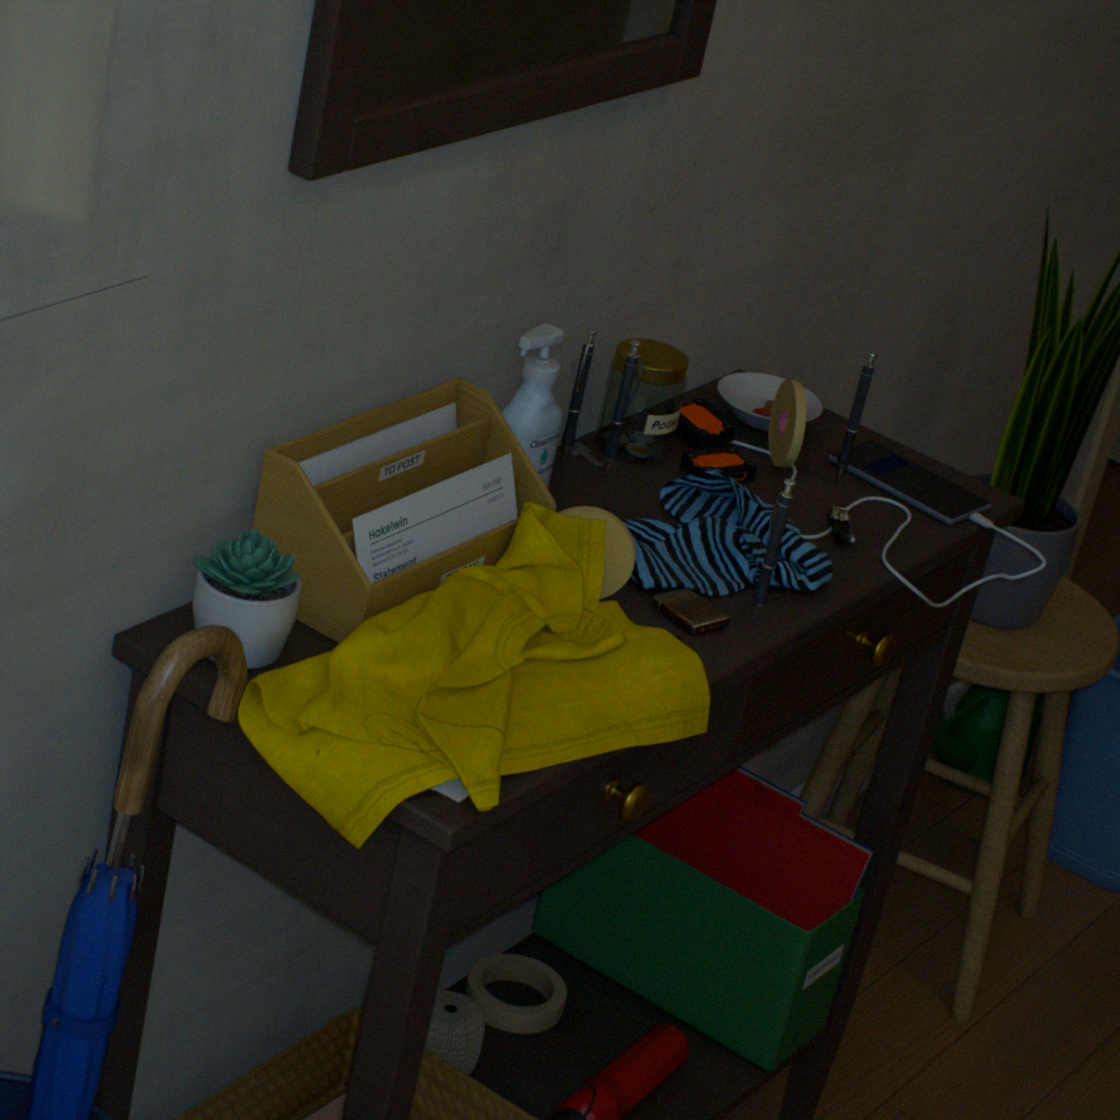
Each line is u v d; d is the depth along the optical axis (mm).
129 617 2290
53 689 2246
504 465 2456
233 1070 2752
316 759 2157
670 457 2751
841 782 3692
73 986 2170
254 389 2298
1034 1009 3477
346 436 2381
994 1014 3451
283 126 2182
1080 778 3714
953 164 3240
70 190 2009
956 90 3162
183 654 2101
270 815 2241
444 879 2160
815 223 3012
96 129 2004
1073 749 3706
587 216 2616
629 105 2593
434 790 2147
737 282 2922
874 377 3313
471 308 2518
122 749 2311
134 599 2285
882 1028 3381
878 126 3038
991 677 3245
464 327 2522
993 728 3858
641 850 2989
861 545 2662
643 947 3024
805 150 2921
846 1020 3105
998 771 3327
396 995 2205
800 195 2955
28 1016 2416
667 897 2986
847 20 2875
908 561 2652
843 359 3219
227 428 2290
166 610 2328
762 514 2604
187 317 2184
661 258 2766
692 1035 3007
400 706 2215
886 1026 3386
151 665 2242
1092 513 4807
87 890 2154
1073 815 3740
